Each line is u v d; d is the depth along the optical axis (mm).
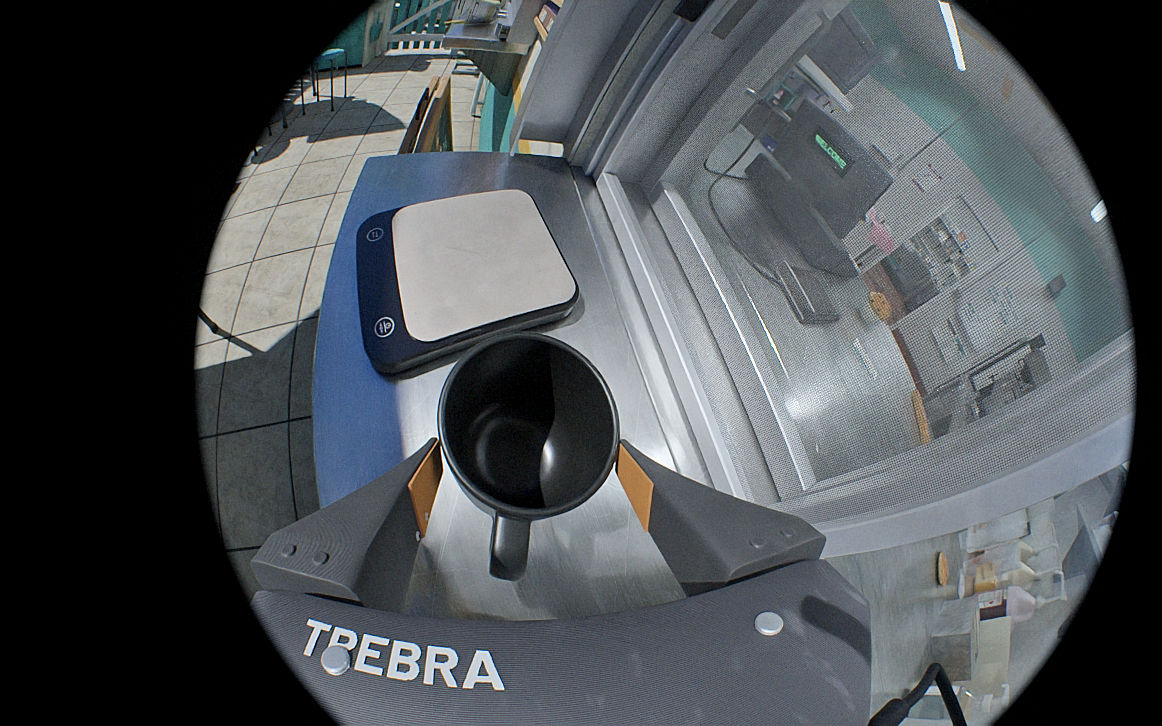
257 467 444
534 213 278
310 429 634
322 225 825
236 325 472
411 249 198
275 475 489
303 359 676
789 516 94
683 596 222
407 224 201
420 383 189
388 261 185
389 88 1281
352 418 150
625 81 276
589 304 293
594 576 199
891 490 161
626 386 278
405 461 94
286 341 637
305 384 662
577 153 358
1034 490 80
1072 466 62
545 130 342
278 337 614
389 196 216
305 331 703
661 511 109
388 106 1229
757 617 51
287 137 685
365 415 157
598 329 287
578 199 346
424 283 196
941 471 134
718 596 58
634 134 309
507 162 316
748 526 88
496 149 880
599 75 278
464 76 1782
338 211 890
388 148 1147
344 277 172
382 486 74
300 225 743
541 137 350
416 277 194
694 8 174
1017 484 89
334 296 163
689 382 283
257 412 494
